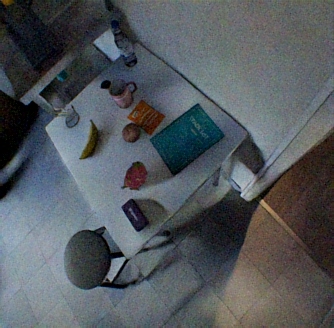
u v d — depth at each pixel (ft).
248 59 1.623
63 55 2.702
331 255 3.798
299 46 1.163
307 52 1.146
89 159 2.720
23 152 6.162
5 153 6.326
